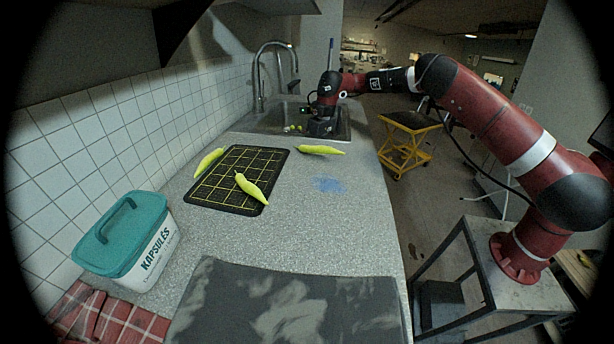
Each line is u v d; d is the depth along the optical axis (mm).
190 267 275
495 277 368
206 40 519
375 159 596
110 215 201
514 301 302
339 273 291
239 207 403
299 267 299
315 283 271
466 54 6501
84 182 226
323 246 336
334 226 375
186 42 436
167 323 190
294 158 582
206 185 456
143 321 182
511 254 377
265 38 982
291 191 459
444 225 1458
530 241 328
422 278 1077
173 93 434
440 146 2807
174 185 451
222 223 365
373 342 193
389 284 265
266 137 698
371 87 662
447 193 1823
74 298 170
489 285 354
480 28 3794
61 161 183
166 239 276
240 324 208
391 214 403
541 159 199
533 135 207
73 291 180
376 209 416
